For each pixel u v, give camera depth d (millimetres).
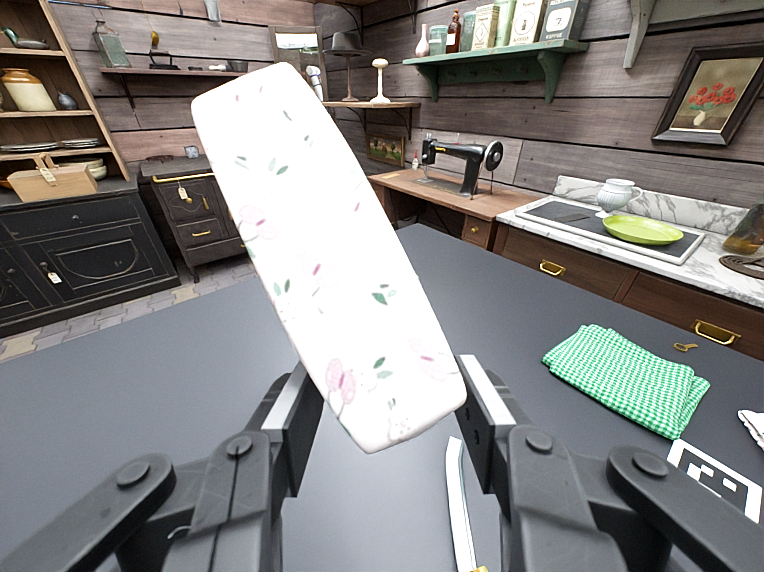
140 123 2005
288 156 84
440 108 1693
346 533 342
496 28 1189
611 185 1002
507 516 64
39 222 1579
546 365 553
